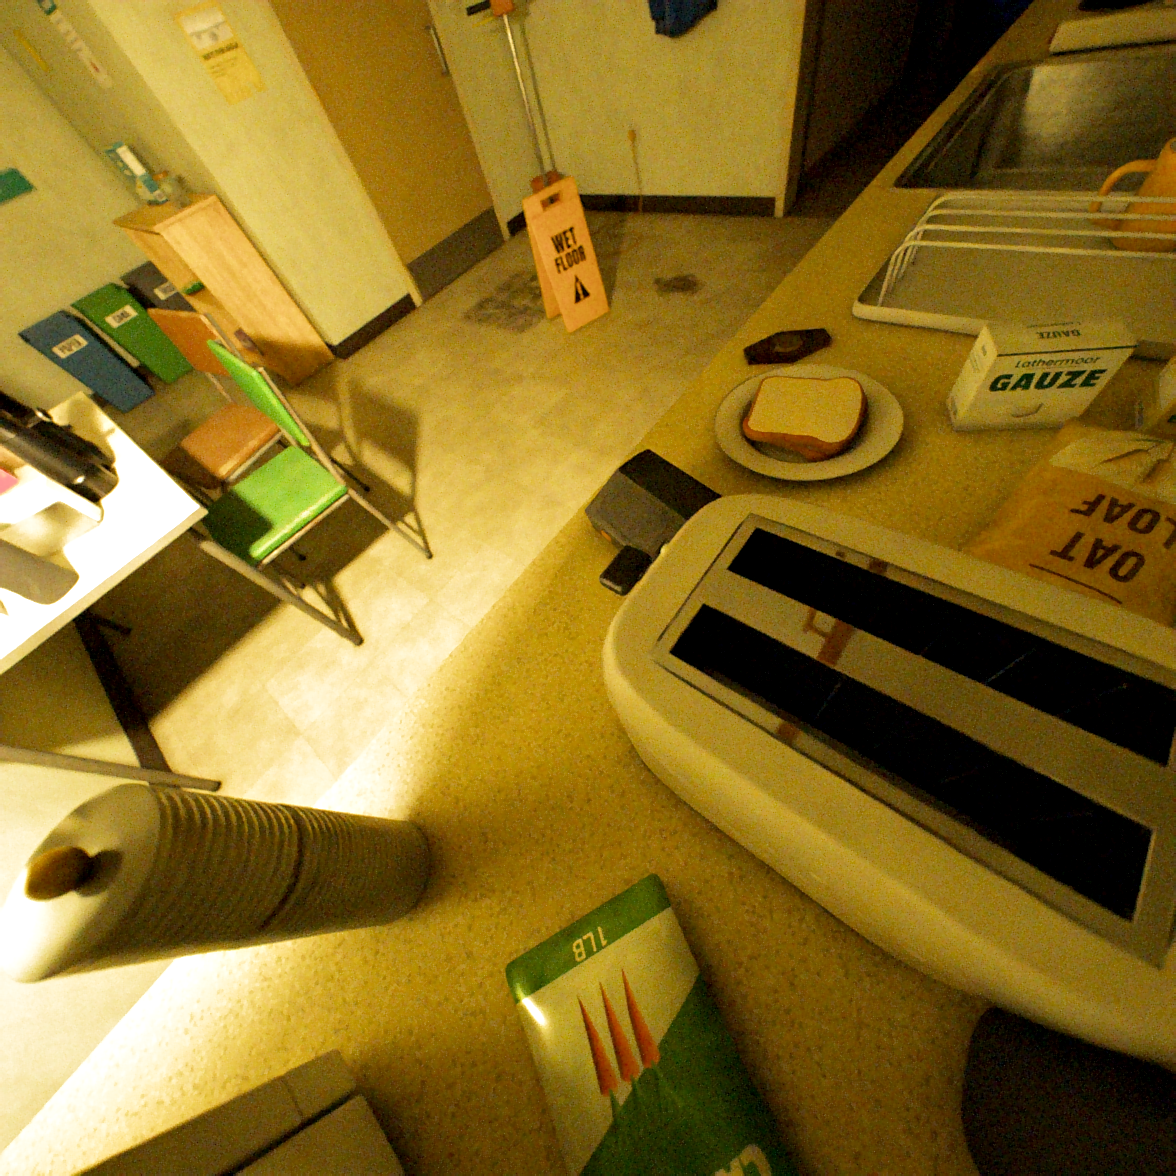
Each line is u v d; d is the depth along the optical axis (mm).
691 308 2399
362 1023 320
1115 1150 160
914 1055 257
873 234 731
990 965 147
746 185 2722
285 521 1369
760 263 2494
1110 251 458
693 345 2215
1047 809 178
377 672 1575
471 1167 271
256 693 1641
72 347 2959
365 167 2616
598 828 354
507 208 3388
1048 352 402
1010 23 3661
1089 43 913
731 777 187
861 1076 257
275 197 2384
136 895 179
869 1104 251
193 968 363
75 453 1183
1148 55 860
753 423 510
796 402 512
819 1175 242
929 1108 246
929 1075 252
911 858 158
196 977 359
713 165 2748
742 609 222
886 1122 246
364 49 2400
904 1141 242
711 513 260
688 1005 260
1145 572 285
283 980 345
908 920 164
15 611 975
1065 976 136
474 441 2180
